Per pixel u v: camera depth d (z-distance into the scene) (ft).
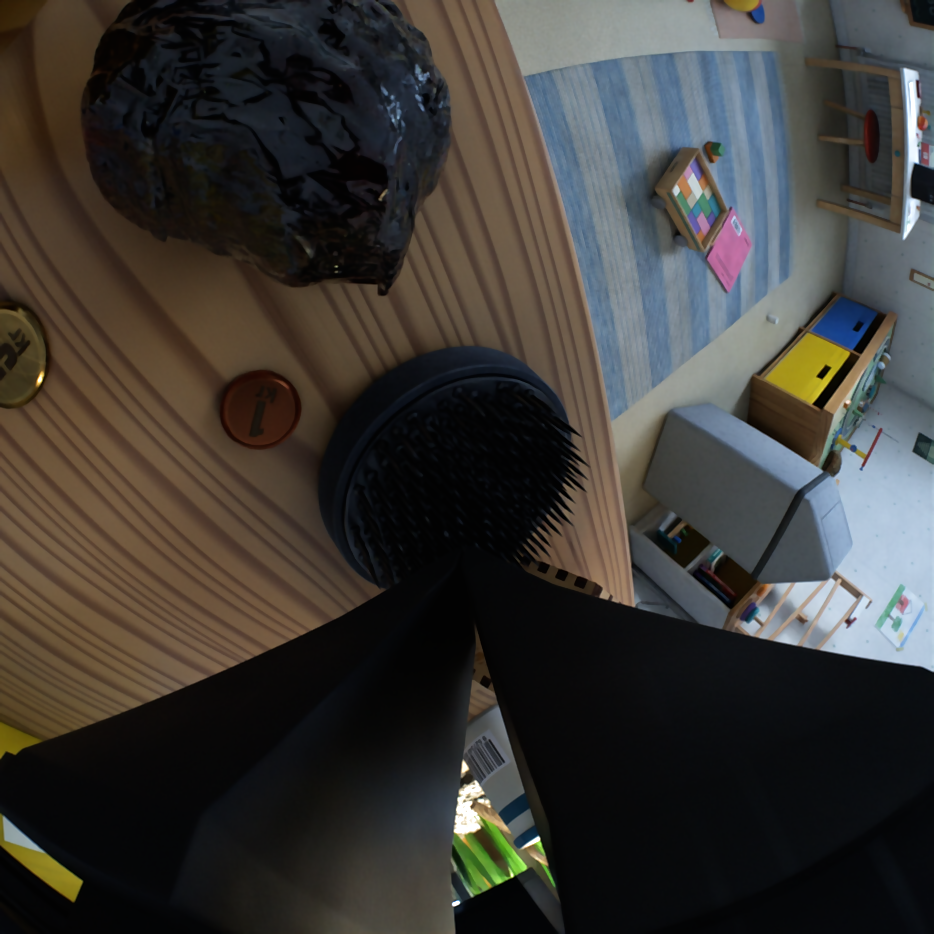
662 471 5.438
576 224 3.276
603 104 2.774
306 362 0.312
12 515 0.217
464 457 0.337
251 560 0.368
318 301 0.294
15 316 0.167
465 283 0.346
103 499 0.265
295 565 0.397
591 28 2.348
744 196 4.112
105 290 0.206
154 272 0.221
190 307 0.246
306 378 0.318
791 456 4.580
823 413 5.181
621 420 4.869
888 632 4.401
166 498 0.297
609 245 3.547
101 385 0.232
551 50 2.358
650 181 3.392
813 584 5.513
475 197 0.311
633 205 3.444
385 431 0.327
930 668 3.660
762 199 4.304
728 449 4.547
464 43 0.235
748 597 4.841
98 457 0.251
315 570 0.413
